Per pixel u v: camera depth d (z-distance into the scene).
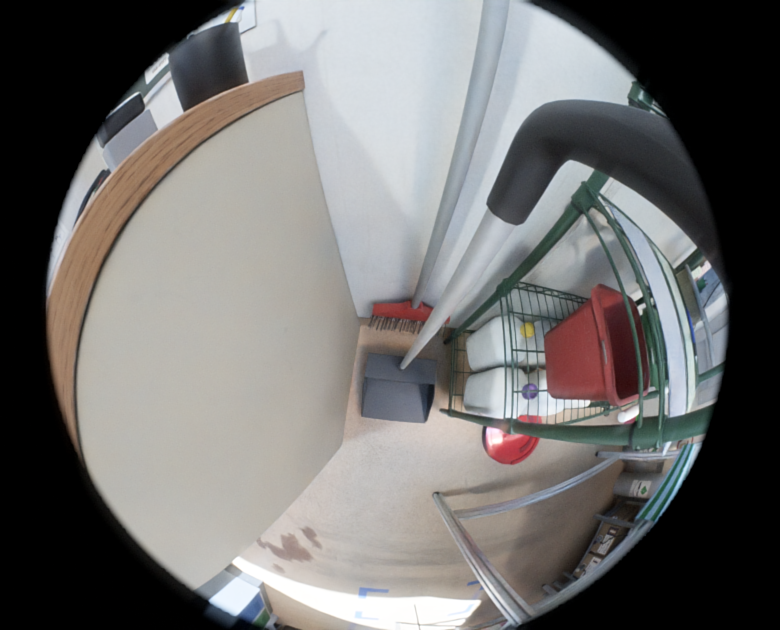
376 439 0.753
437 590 0.325
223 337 0.137
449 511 0.477
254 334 0.183
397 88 0.143
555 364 0.308
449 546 0.503
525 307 0.593
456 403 0.818
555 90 0.079
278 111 0.121
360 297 0.689
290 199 0.208
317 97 0.152
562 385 0.274
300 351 0.307
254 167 0.130
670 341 0.065
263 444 0.190
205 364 0.115
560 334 0.306
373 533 0.553
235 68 0.051
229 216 0.121
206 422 0.107
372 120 0.188
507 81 0.100
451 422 0.784
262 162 0.137
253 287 0.174
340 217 0.365
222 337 0.136
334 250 0.417
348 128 0.200
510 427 0.300
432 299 0.637
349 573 0.411
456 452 0.727
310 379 0.359
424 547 0.510
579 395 0.227
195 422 0.095
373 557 0.480
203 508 0.066
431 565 0.444
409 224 0.365
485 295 0.567
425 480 0.676
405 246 0.426
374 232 0.397
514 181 0.075
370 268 0.521
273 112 0.116
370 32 0.068
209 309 0.119
